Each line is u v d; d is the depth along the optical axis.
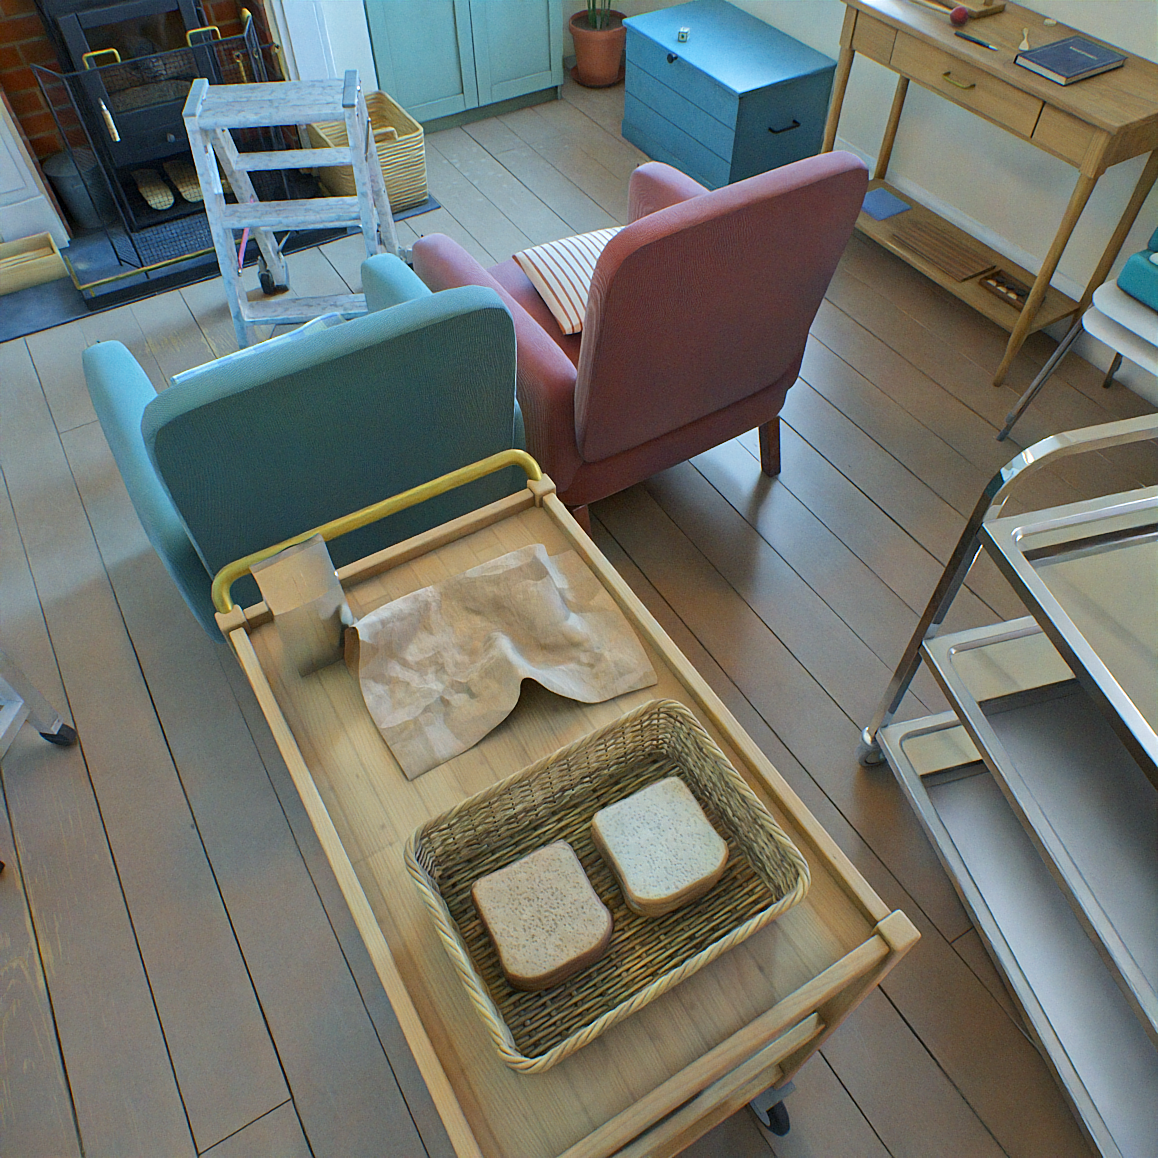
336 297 2.586
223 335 2.956
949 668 1.553
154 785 1.971
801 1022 1.159
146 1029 1.669
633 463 2.182
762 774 1.012
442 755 1.049
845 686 2.109
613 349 1.778
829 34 3.208
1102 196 2.601
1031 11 2.523
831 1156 1.536
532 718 1.083
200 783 1.973
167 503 1.683
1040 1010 1.504
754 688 2.108
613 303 1.668
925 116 3.004
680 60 3.220
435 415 1.587
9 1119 1.581
